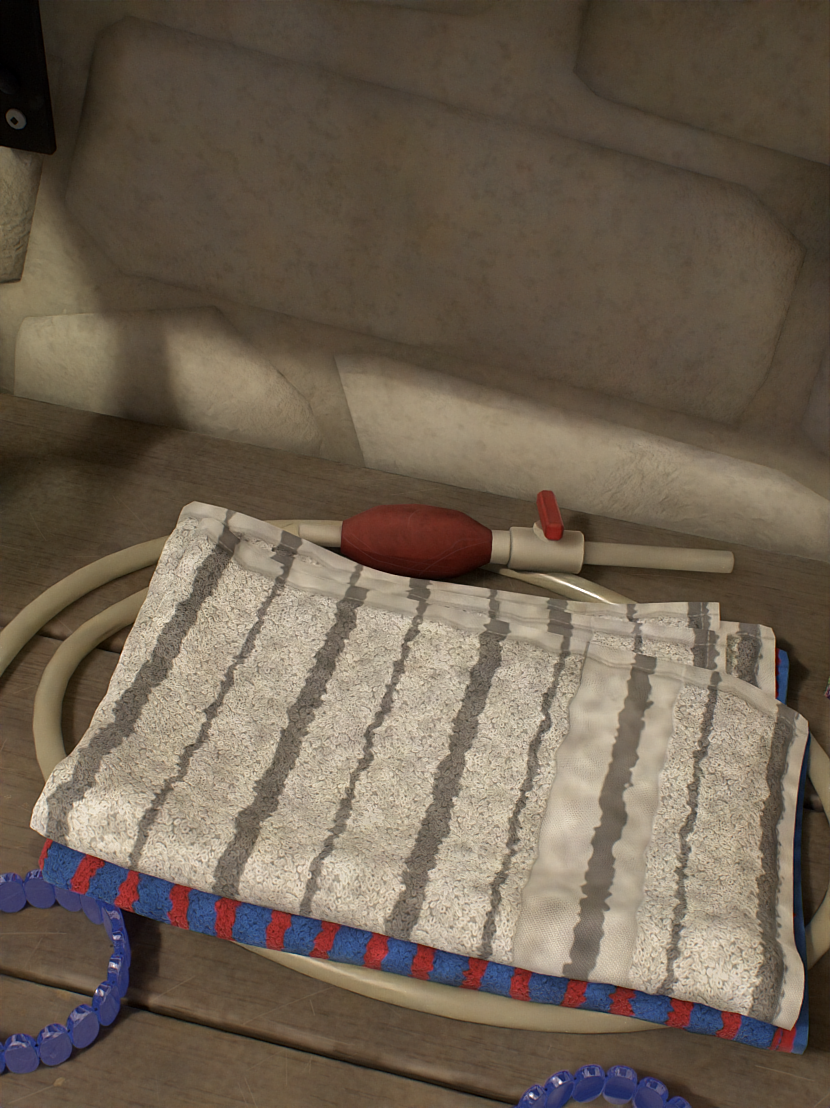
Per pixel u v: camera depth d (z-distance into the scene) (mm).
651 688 546
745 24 502
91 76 584
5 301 681
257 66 561
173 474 663
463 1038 470
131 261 640
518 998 467
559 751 521
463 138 561
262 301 639
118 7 562
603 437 647
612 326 604
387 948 466
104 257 649
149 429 686
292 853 466
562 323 608
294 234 609
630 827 498
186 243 626
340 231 603
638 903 465
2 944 484
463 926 456
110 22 568
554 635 562
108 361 679
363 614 563
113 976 459
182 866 462
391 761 512
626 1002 457
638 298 592
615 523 660
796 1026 454
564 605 596
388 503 659
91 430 682
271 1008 473
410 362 650
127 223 626
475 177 570
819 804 553
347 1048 466
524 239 585
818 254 566
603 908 461
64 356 683
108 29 569
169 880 466
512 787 507
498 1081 461
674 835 497
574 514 663
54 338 679
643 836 496
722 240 565
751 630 582
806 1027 454
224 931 469
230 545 570
